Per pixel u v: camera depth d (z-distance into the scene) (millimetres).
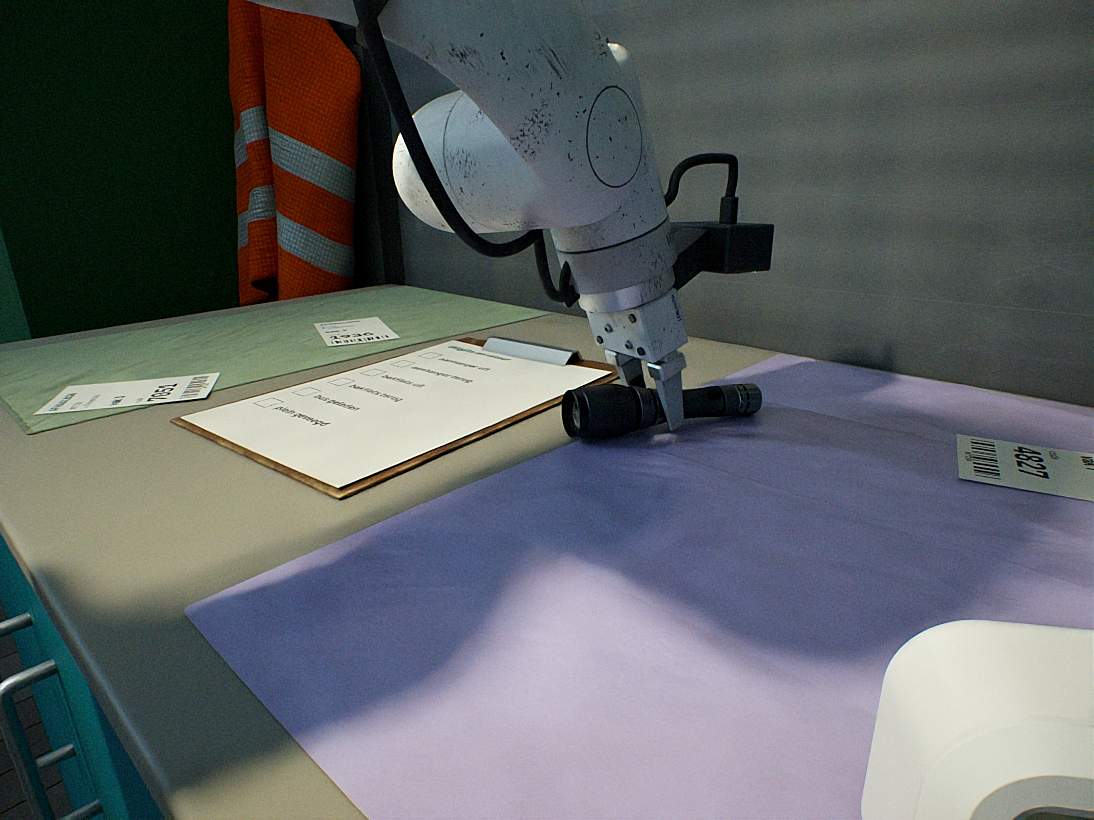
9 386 641
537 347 687
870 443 472
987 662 150
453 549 354
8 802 1284
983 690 144
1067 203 518
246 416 542
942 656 157
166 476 447
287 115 1069
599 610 303
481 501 403
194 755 234
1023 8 507
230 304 1418
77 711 485
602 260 416
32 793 517
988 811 134
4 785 1320
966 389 576
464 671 268
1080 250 520
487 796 214
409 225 1099
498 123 277
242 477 444
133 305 1290
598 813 209
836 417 522
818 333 678
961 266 578
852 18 587
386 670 270
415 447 475
